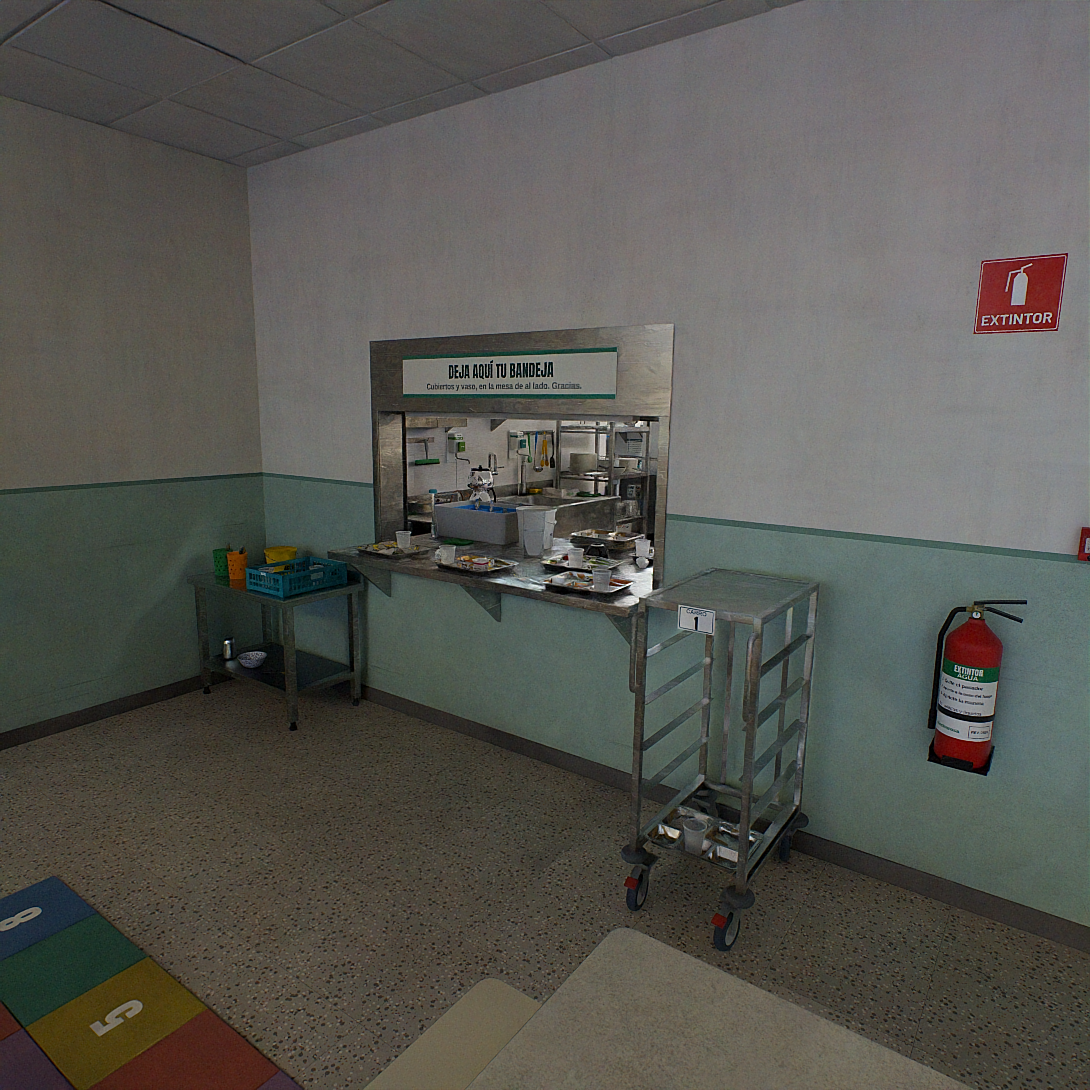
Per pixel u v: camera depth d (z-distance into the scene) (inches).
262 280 164.17
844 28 90.98
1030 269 83.33
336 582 152.89
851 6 90.22
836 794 104.46
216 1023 76.42
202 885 98.84
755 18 96.83
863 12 89.57
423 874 101.86
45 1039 74.20
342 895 97.24
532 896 97.60
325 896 96.99
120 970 83.38
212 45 106.96
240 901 95.76
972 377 88.09
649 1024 45.63
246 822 113.91
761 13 96.16
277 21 99.99
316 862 104.19
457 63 111.40
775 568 105.19
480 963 85.68
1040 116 81.07
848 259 94.23
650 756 121.69
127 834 110.27
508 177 122.61
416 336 139.46
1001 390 86.57
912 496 93.61
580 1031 45.04
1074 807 87.94
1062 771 88.16
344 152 143.98
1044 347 83.64
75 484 141.62
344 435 155.18
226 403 164.61
